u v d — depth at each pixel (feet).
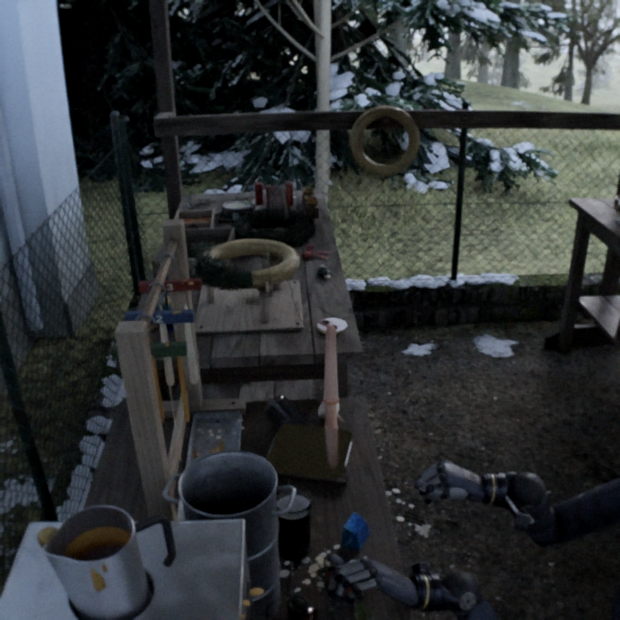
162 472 3.683
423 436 8.957
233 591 2.619
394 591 3.349
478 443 8.784
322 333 6.021
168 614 2.510
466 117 9.196
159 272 4.229
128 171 10.010
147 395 3.447
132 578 2.464
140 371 3.380
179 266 4.857
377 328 11.747
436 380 10.202
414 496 7.903
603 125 9.323
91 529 2.617
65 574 2.384
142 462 3.645
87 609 2.451
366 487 4.657
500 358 10.745
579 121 9.284
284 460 4.496
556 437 8.835
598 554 6.916
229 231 7.891
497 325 11.707
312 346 5.814
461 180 10.967
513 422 9.178
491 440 8.832
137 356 3.340
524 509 3.885
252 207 8.907
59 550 2.465
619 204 8.631
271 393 8.795
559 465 8.309
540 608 6.321
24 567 2.705
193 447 5.070
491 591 6.560
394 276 13.517
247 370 5.895
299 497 4.044
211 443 5.114
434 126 9.235
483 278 11.687
